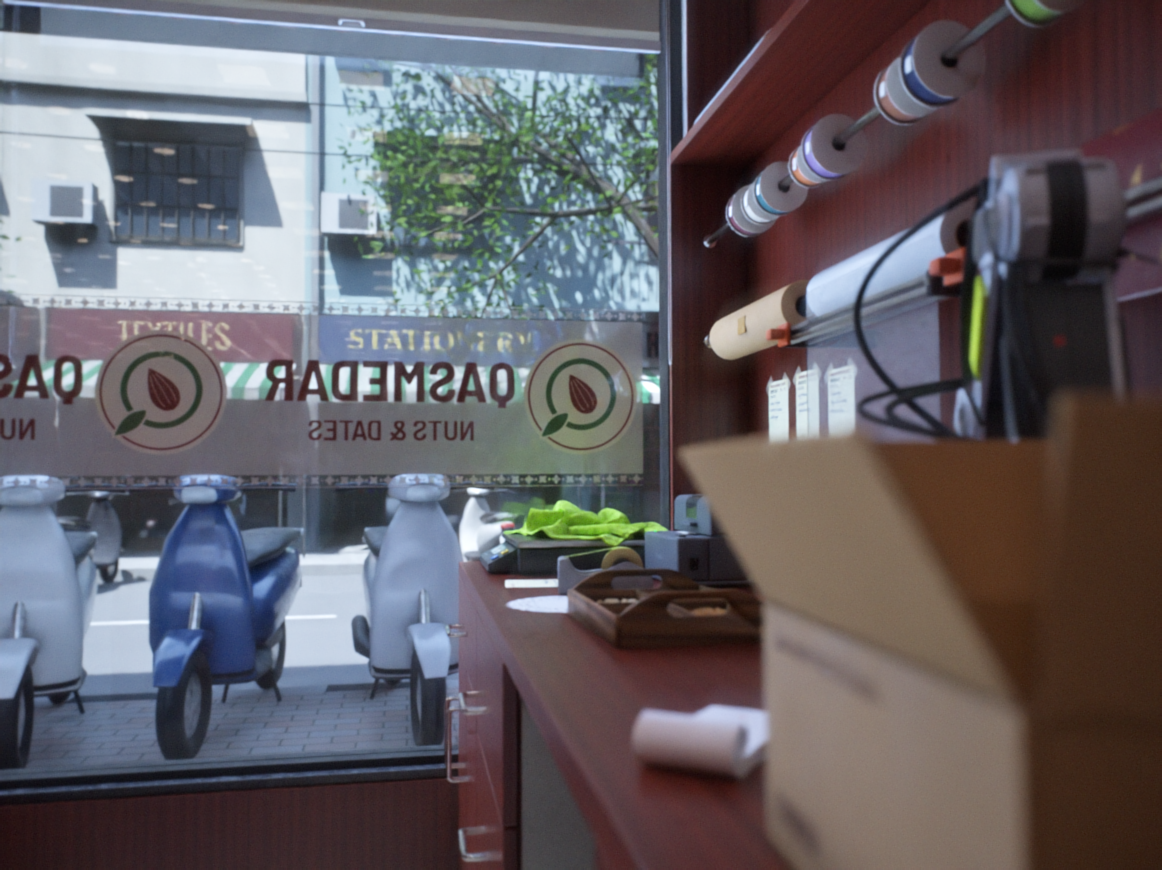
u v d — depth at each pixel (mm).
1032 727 270
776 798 486
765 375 2124
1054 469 261
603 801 557
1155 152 847
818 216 1852
